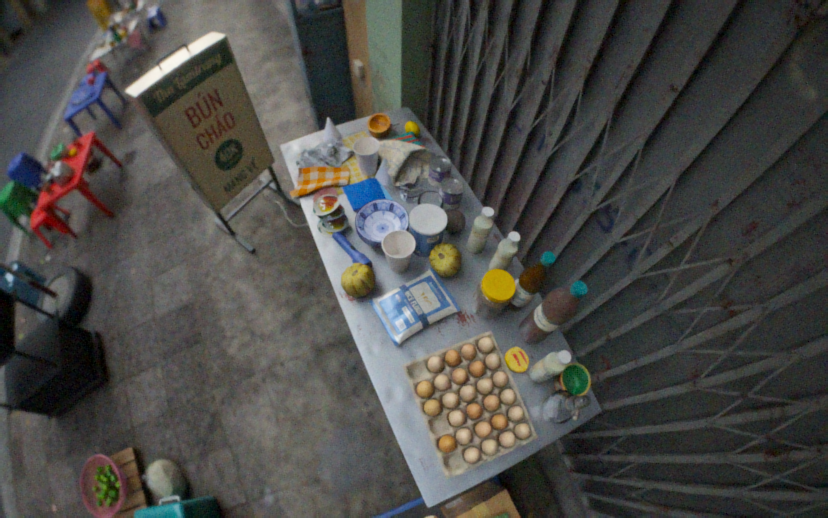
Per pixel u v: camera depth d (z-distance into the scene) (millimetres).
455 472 763
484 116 1002
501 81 862
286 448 1513
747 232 407
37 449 1432
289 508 1422
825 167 225
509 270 963
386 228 972
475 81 951
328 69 1700
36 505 1311
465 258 974
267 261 1838
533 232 1056
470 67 922
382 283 947
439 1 873
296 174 1087
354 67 1542
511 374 864
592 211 759
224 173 1467
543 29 611
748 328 463
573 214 864
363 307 923
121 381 1602
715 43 291
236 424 1545
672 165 507
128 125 2393
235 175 1535
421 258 973
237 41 2824
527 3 598
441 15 922
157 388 1594
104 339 1682
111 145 2303
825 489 301
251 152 1522
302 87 2407
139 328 1706
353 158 1108
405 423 824
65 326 1423
